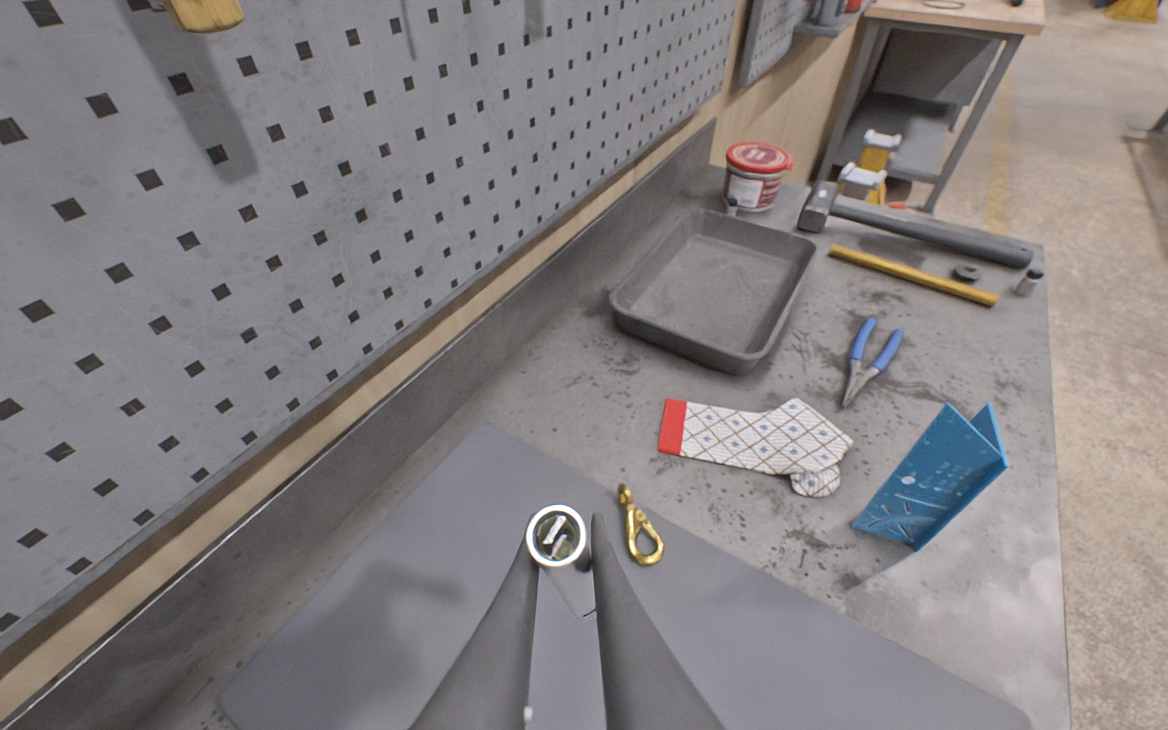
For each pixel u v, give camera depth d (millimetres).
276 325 368
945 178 2627
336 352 424
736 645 442
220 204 307
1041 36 5499
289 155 331
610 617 104
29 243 242
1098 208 2817
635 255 877
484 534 513
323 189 361
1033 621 460
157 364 310
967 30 2256
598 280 825
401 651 438
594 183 700
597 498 542
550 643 443
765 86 1426
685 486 557
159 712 409
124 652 370
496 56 455
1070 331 2087
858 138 3026
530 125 533
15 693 347
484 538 510
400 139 401
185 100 273
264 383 377
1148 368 1937
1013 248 842
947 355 704
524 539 135
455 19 403
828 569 493
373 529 520
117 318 284
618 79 651
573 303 783
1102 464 1631
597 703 411
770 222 957
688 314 760
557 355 702
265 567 456
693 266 849
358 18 337
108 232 266
